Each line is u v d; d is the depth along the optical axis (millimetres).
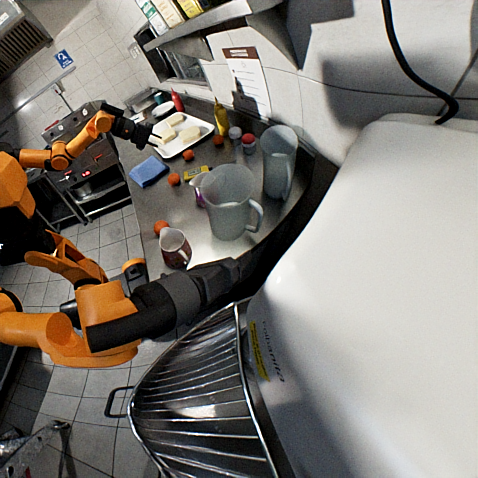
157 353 473
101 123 653
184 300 134
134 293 183
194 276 168
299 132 160
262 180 314
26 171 2268
